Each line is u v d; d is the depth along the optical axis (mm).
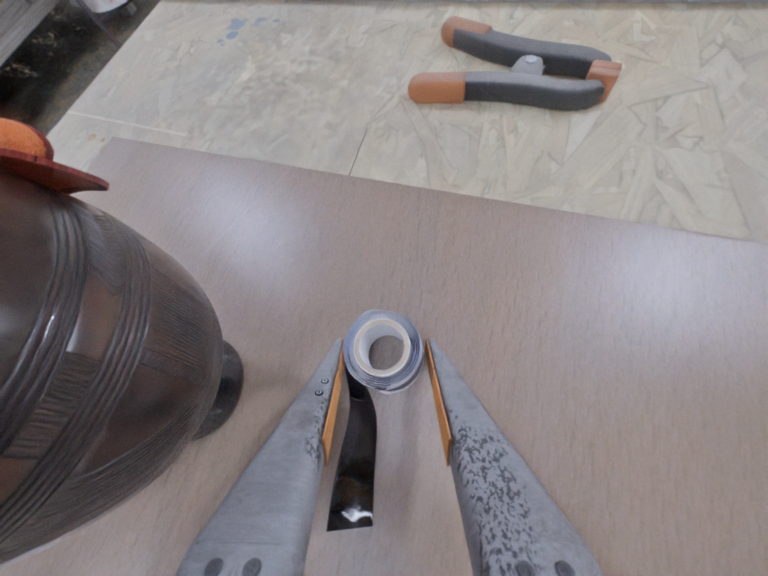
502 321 205
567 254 215
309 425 133
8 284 77
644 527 158
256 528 96
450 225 236
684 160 231
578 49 257
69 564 188
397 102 295
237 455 197
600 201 228
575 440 175
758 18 269
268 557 90
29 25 1829
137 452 107
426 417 190
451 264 224
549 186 239
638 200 224
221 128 317
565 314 201
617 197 227
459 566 162
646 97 256
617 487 165
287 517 100
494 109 275
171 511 191
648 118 248
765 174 218
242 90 334
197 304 138
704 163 227
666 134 241
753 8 274
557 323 199
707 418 170
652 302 196
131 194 297
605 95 253
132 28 2299
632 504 161
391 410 194
